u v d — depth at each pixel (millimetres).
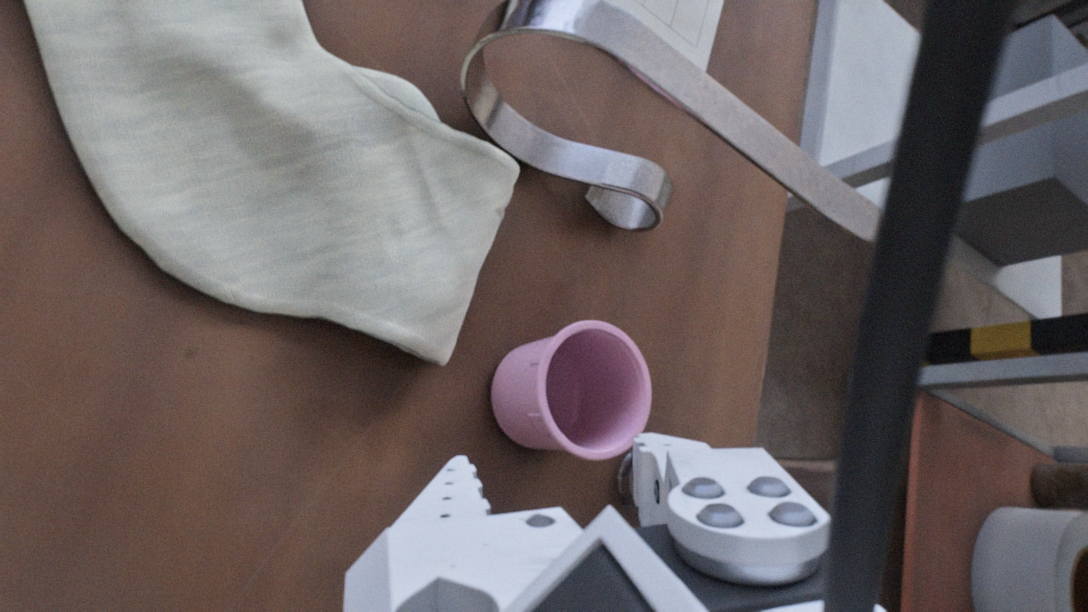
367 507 242
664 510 129
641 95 346
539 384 234
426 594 84
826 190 261
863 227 265
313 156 242
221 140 232
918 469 1388
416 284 247
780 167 251
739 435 341
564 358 291
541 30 225
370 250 244
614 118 334
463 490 137
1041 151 1261
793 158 256
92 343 209
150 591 206
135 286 217
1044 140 1264
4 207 203
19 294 201
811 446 1472
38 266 205
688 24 360
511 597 81
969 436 1503
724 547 89
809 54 1713
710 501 99
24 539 193
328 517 235
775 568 89
